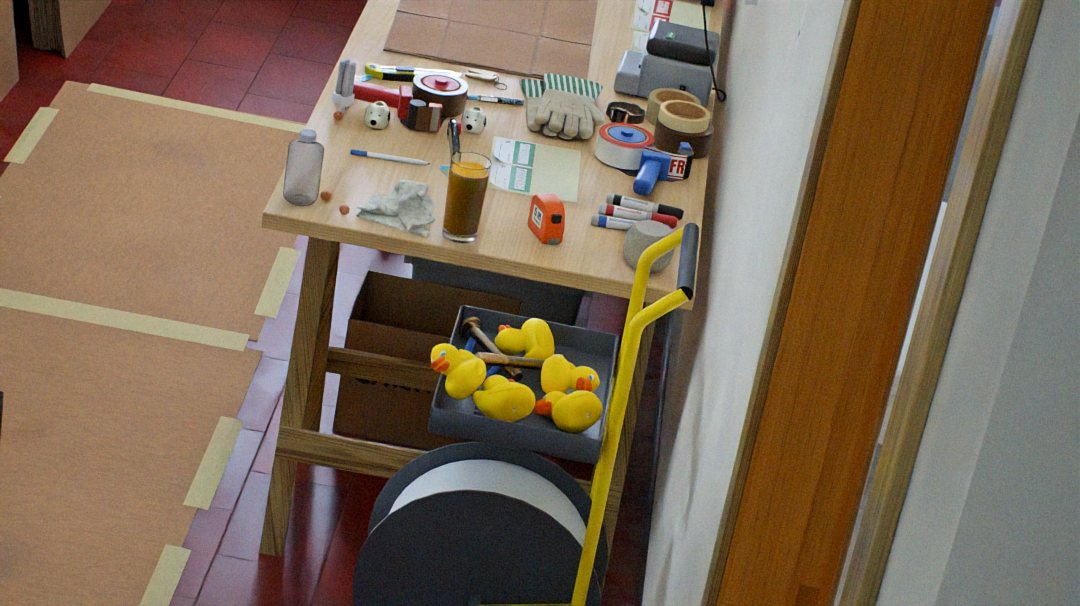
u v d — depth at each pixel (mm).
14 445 4559
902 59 2335
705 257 4435
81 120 5908
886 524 1441
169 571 4275
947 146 2384
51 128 5840
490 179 4197
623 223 4095
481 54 4701
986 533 1237
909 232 2431
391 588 3745
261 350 5036
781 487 2571
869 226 2420
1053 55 1224
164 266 5299
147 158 5776
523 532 3671
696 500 3349
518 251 3969
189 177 5720
